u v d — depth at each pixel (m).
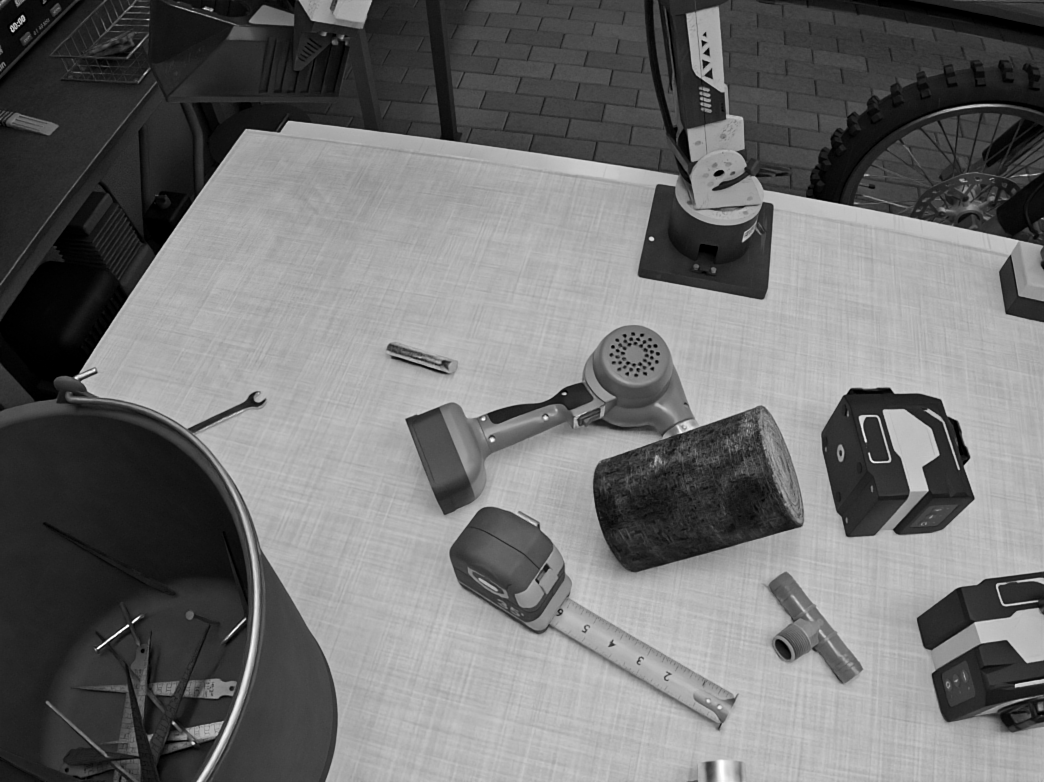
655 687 0.604
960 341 0.792
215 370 0.789
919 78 1.389
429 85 2.543
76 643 0.604
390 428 0.746
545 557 0.581
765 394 0.759
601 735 0.584
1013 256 0.811
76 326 1.296
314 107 2.490
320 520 0.692
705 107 0.677
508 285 0.845
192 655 0.614
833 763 0.564
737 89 2.505
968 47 2.686
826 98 2.480
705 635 0.627
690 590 0.649
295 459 0.728
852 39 2.690
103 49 1.127
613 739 0.582
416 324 0.817
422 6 2.838
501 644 0.627
